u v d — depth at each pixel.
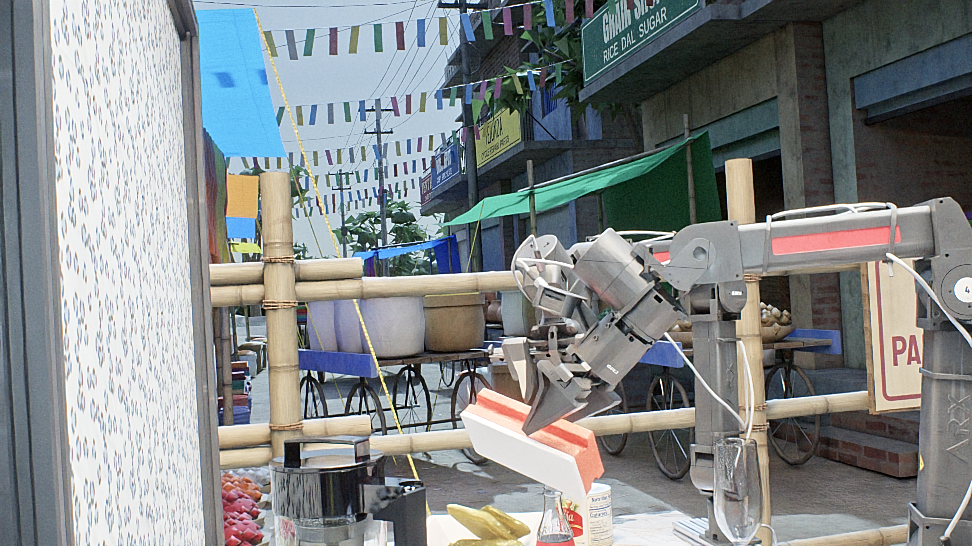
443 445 2.489
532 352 1.168
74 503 0.583
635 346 0.975
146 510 0.893
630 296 0.965
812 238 0.935
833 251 0.930
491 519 1.409
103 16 0.788
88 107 0.703
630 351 0.976
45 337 0.417
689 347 5.714
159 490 0.998
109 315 0.752
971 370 0.904
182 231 1.438
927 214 0.913
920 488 0.942
